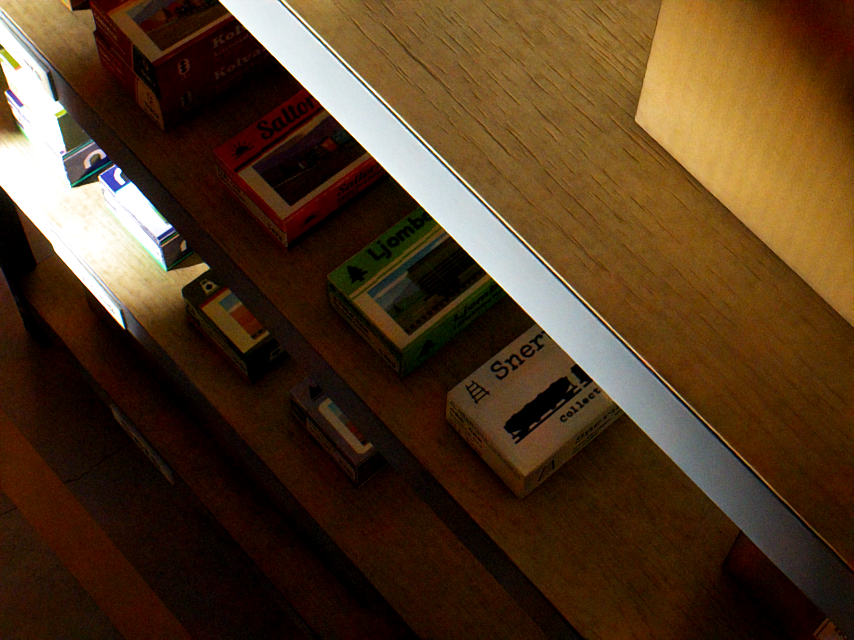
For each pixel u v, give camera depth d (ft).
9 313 6.449
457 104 2.441
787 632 3.316
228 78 3.759
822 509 2.197
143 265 4.851
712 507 3.460
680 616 3.325
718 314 2.327
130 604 5.940
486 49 2.502
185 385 4.766
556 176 2.403
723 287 2.351
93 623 5.885
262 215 3.579
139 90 3.669
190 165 3.683
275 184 3.549
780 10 2.037
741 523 2.330
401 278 3.480
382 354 3.492
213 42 3.603
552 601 3.297
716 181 2.395
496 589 4.516
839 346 2.332
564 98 2.479
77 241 4.857
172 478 5.916
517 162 2.405
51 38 3.798
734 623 3.336
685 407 2.246
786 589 3.197
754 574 3.277
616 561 3.363
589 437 3.457
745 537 3.205
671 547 3.398
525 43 2.520
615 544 3.382
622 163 2.434
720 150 2.337
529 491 3.395
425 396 3.484
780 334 2.326
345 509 4.564
